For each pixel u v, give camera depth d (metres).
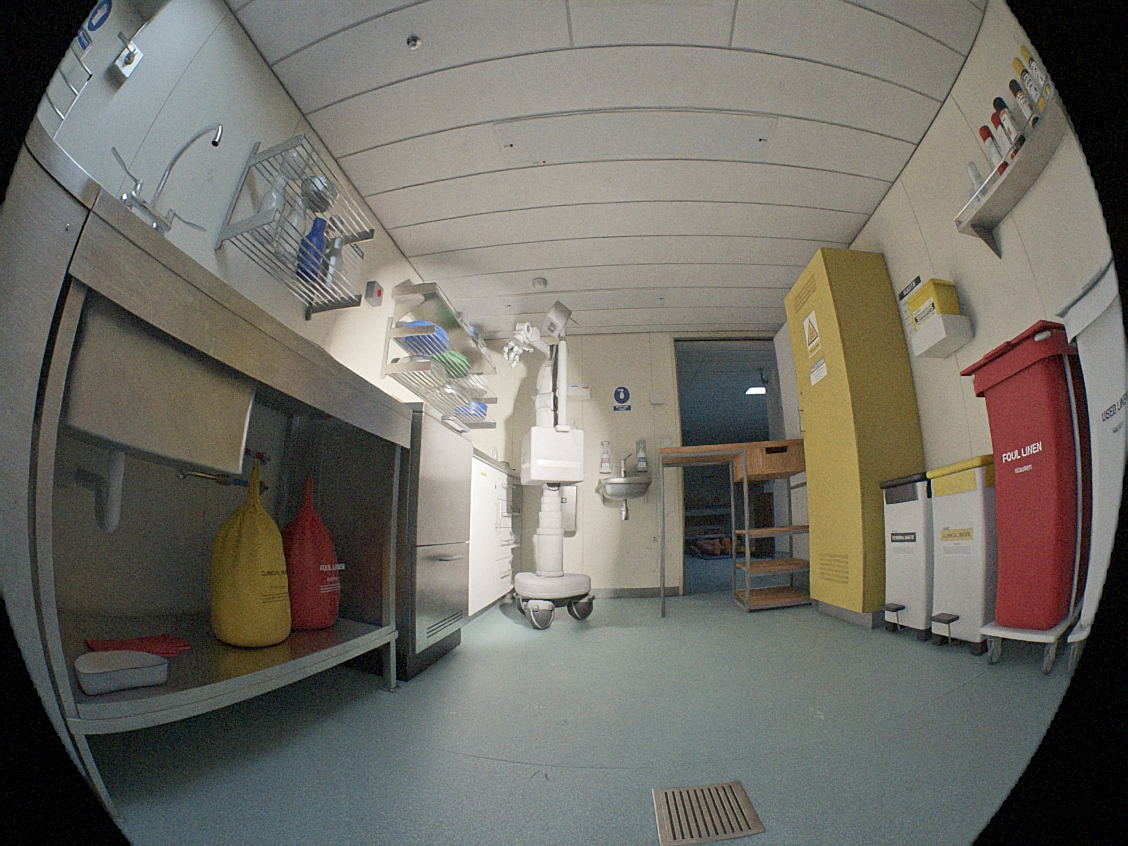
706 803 0.604
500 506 2.569
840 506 1.795
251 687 0.607
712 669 1.414
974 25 0.592
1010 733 0.297
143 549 0.775
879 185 1.685
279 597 0.902
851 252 1.889
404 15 1.114
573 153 1.812
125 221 0.374
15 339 0.183
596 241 2.472
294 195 1.485
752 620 2.085
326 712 0.928
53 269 0.248
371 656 1.316
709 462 3.004
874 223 1.904
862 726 0.718
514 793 0.692
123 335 0.439
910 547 1.275
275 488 1.415
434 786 0.687
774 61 1.217
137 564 0.742
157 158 0.769
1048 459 0.538
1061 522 0.455
